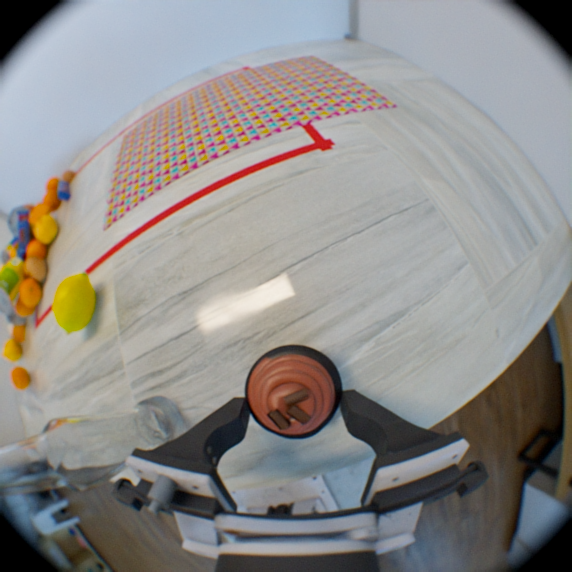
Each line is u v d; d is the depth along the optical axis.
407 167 0.192
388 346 0.156
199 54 0.317
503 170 0.175
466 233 0.166
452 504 0.493
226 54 0.348
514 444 0.501
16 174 0.228
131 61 0.235
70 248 0.253
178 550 0.557
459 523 0.413
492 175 0.176
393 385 0.147
